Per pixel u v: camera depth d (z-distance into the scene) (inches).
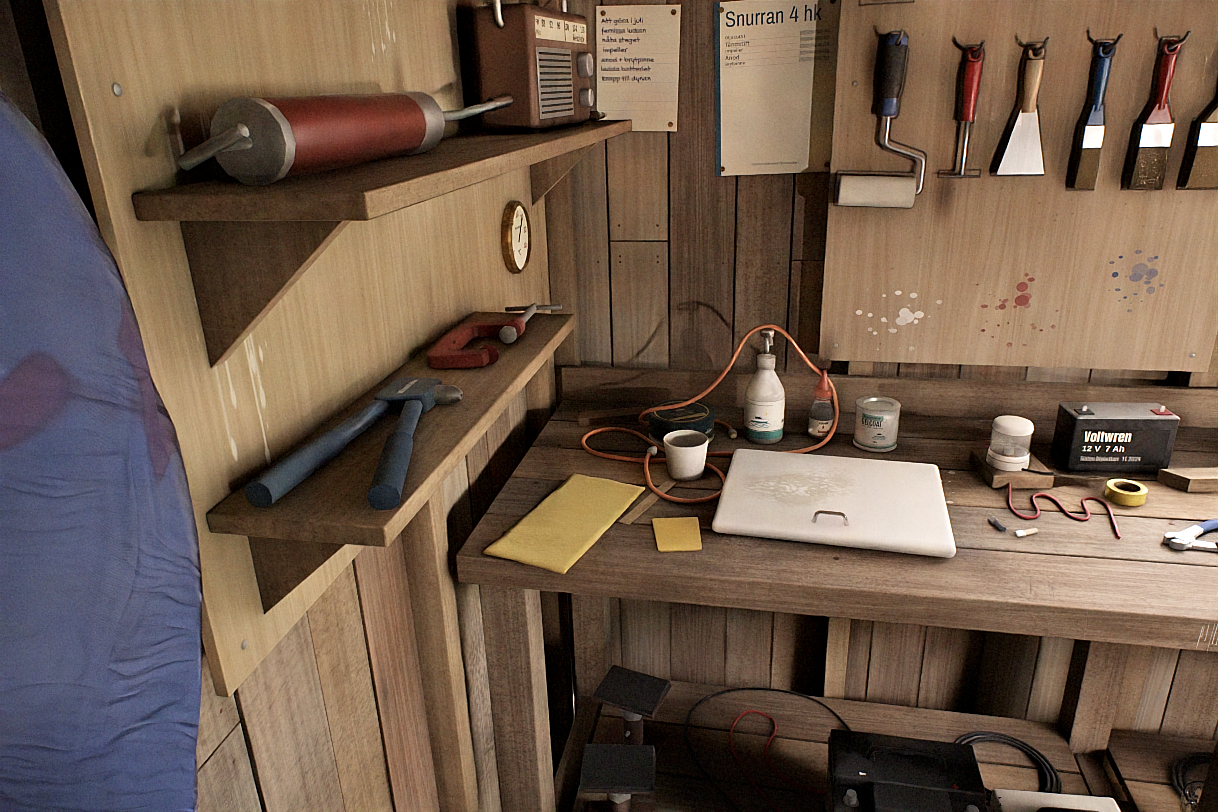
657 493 50.00
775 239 60.79
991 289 56.73
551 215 61.70
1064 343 57.03
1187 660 66.10
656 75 58.31
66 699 13.46
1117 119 51.61
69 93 20.02
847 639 69.61
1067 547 43.28
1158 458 50.41
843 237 57.48
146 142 22.06
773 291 62.19
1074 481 50.14
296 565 27.06
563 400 65.98
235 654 26.72
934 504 46.13
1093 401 57.72
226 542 26.03
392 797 44.56
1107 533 44.44
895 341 59.33
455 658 47.48
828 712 68.57
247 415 26.81
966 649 69.81
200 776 29.01
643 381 64.05
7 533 12.40
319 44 30.02
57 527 12.90
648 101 59.05
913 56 52.64
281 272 23.30
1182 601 38.60
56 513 12.85
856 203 54.95
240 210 21.08
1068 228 54.39
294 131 22.24
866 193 54.28
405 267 37.72
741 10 55.74
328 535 24.29
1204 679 66.39
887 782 52.49
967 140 53.06
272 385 28.08
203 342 24.59
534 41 40.73
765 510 46.14
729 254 61.86
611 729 67.27
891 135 54.54
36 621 12.90
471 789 51.10
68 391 12.88
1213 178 51.03
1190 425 56.98
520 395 64.14
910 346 59.24
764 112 57.74
